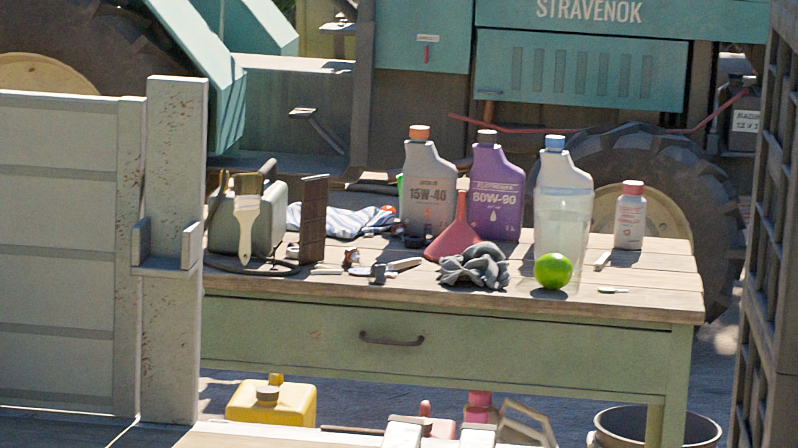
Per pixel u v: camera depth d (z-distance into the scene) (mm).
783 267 1585
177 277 2170
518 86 5960
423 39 5969
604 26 5896
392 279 3442
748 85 8415
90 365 2271
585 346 3388
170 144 2198
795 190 1544
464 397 5354
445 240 3605
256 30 6668
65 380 2279
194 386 2262
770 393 1611
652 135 5683
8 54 5692
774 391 1587
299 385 4522
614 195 5711
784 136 1650
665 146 5601
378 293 3387
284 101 6183
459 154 6181
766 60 1852
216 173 6273
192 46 5640
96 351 2267
